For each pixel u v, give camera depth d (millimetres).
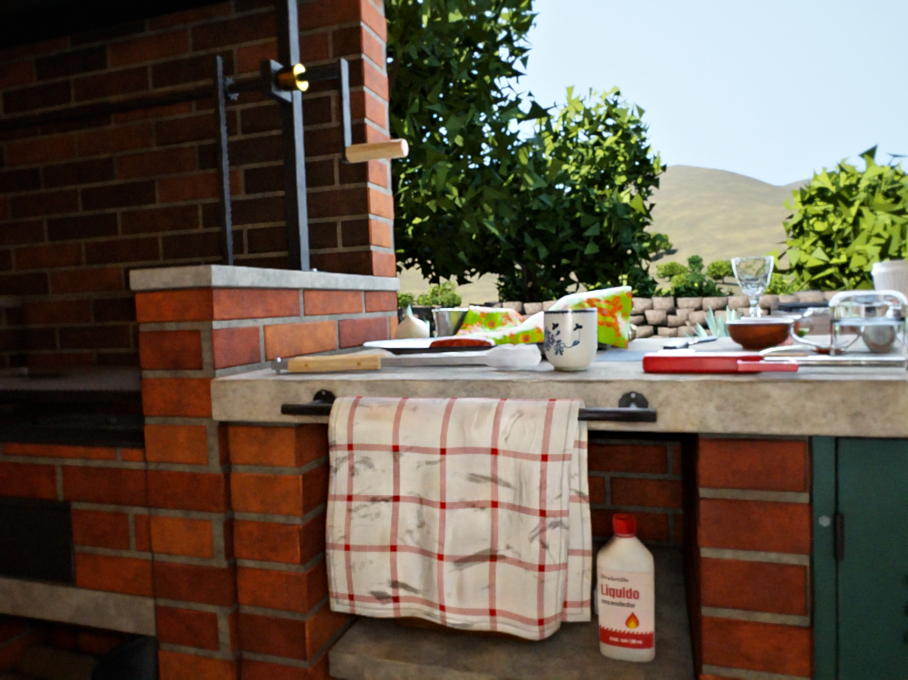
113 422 1486
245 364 974
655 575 1162
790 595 705
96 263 1647
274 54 1451
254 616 925
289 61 1210
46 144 1671
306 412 764
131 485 966
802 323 2626
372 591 736
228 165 1508
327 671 949
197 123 1524
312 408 762
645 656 885
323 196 1435
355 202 1412
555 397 738
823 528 692
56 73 1646
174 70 1534
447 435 692
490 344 998
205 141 1524
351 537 742
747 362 692
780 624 711
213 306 902
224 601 926
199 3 1658
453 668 890
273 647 916
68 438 1006
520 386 750
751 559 716
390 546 728
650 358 758
